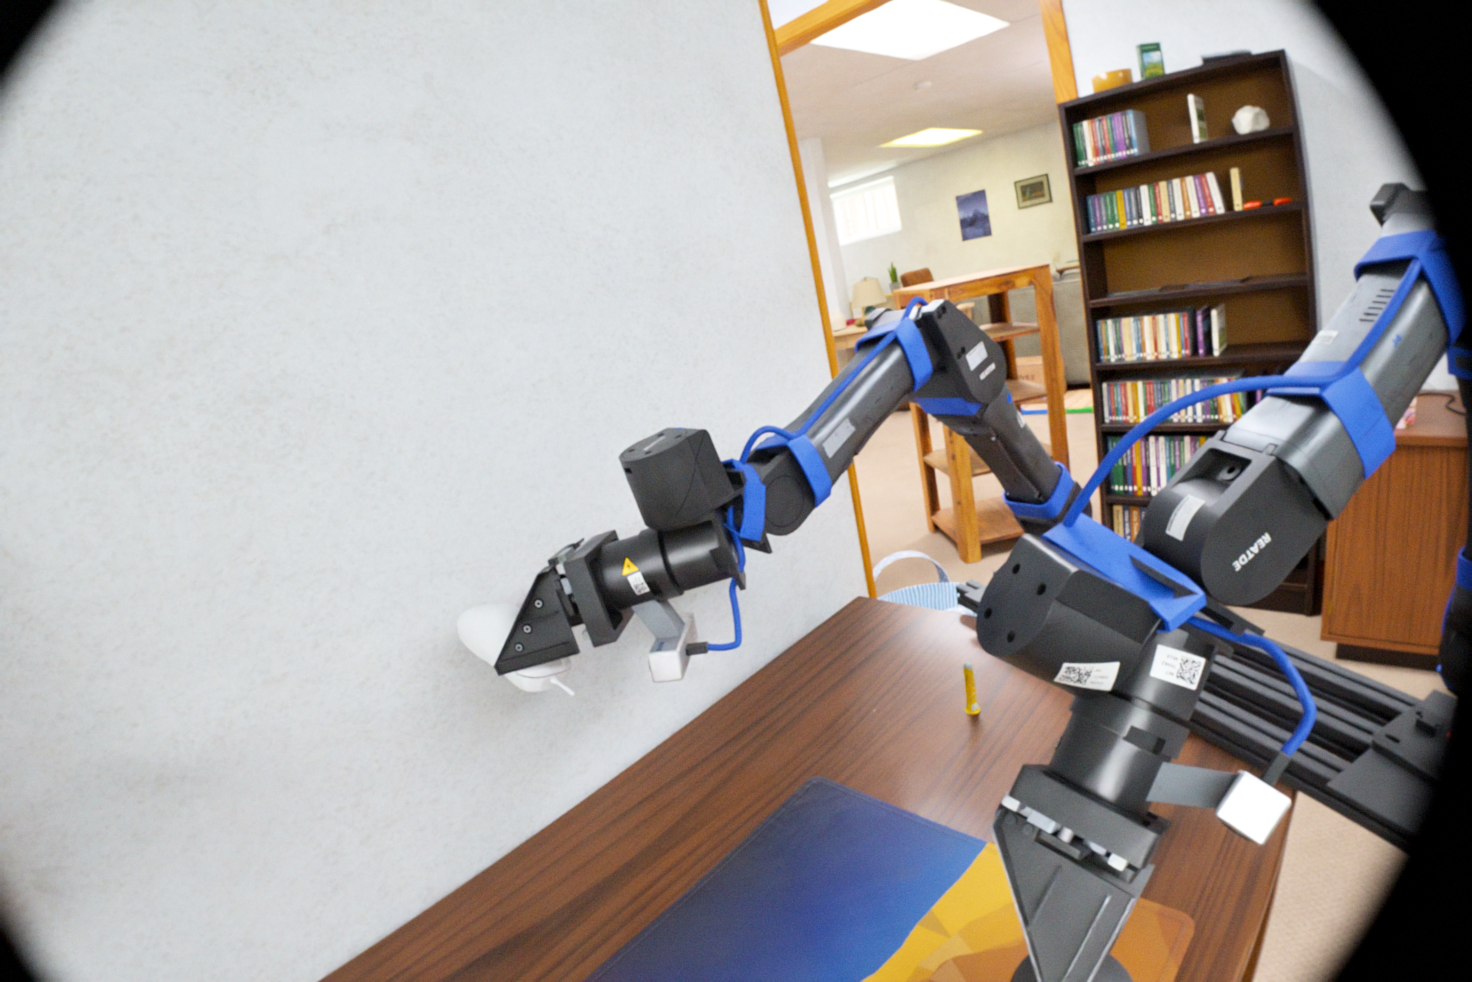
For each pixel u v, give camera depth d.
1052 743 0.662
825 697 0.835
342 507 0.594
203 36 0.490
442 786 0.666
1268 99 1.584
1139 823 0.335
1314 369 0.319
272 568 0.558
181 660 0.515
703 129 0.842
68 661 0.462
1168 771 0.335
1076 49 1.905
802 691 0.859
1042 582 0.338
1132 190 1.830
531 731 0.729
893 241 9.033
